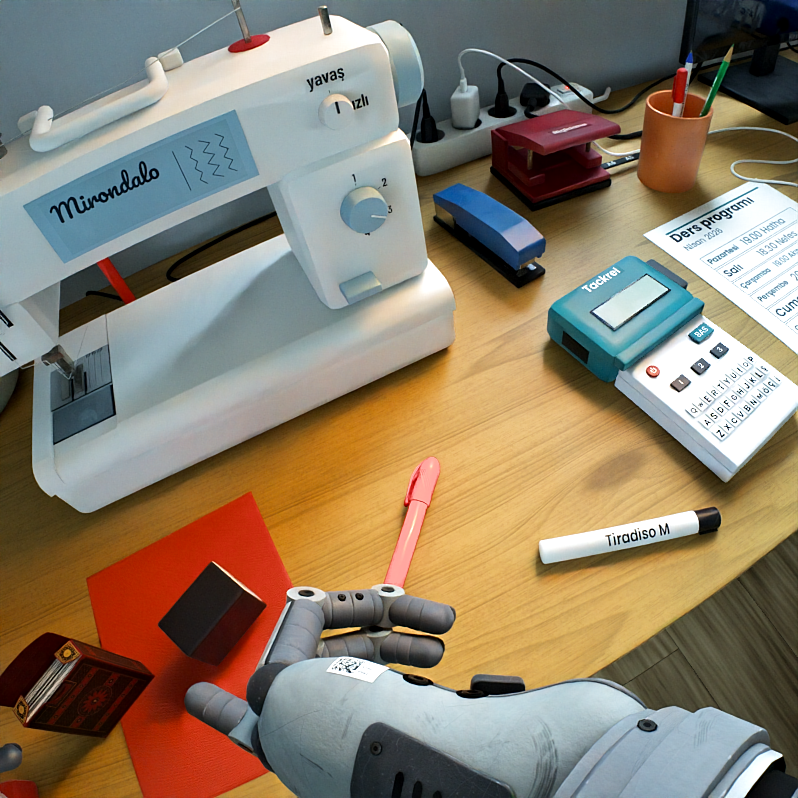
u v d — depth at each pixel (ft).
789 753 2.427
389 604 0.715
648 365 1.329
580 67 2.473
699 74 2.432
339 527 1.306
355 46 0.965
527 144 1.790
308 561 1.263
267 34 1.086
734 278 1.584
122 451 1.299
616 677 2.945
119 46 1.625
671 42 2.556
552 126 1.813
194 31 1.703
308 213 1.148
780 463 1.195
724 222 1.752
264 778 0.968
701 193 1.874
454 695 0.401
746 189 1.851
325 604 0.680
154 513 1.409
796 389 1.204
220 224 2.316
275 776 0.969
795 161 1.925
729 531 1.125
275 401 1.410
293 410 1.466
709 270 1.621
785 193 1.813
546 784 0.303
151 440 1.311
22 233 0.914
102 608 1.249
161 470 1.406
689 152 1.747
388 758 0.359
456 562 1.206
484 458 1.359
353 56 0.969
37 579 1.328
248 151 1.011
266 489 1.404
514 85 2.413
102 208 0.956
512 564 1.180
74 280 2.175
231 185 1.047
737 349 1.309
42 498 1.497
